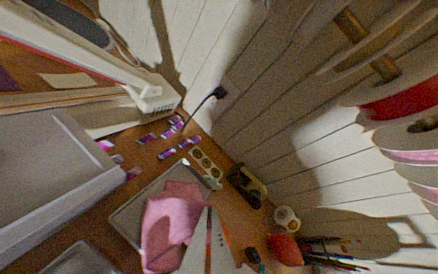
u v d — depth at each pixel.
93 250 0.147
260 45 0.257
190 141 0.369
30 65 0.225
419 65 0.131
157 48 0.372
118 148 0.246
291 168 0.357
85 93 0.202
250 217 0.359
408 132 0.166
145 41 0.380
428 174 0.169
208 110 0.386
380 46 0.128
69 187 0.134
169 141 0.330
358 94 0.176
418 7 0.159
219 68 0.318
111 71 0.174
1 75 0.193
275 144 0.345
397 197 0.270
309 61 0.235
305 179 0.353
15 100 0.146
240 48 0.276
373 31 0.135
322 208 0.371
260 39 0.253
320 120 0.271
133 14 0.356
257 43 0.258
